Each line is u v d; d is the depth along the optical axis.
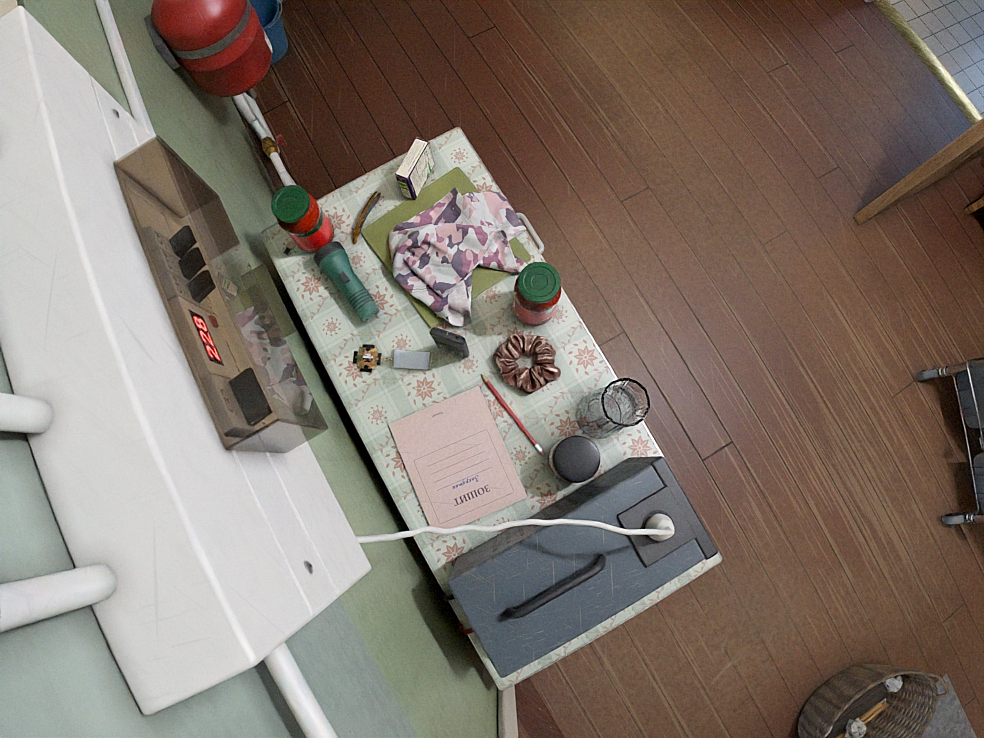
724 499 1.652
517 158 1.872
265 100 1.948
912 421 1.673
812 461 1.663
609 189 1.843
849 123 1.875
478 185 1.038
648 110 1.896
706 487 1.660
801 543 1.619
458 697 0.728
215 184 0.982
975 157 1.765
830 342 1.730
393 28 1.989
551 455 0.898
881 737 1.397
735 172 1.846
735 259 1.788
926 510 1.619
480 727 0.738
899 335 1.727
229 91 1.183
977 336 1.717
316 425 0.823
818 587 1.591
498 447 0.946
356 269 1.014
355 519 0.754
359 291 0.966
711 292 1.770
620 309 1.768
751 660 1.559
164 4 0.966
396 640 0.634
